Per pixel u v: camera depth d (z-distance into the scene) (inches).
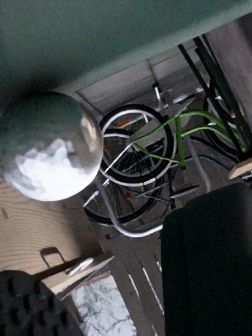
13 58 8.75
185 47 132.38
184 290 2.63
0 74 9.01
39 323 3.71
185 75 158.62
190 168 186.39
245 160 88.06
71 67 9.61
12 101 9.84
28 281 3.77
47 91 9.66
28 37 8.38
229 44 47.70
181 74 155.56
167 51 129.31
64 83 9.96
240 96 57.83
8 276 3.58
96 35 9.06
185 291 2.62
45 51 8.93
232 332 2.33
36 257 46.92
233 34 43.46
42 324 3.72
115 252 187.35
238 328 2.33
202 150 186.35
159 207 186.74
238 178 171.03
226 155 171.55
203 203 2.97
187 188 153.62
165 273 2.75
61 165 9.02
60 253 54.18
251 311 2.37
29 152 8.94
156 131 158.04
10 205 46.48
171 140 155.38
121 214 176.89
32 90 9.78
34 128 8.95
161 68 141.02
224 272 2.57
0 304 3.36
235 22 40.56
